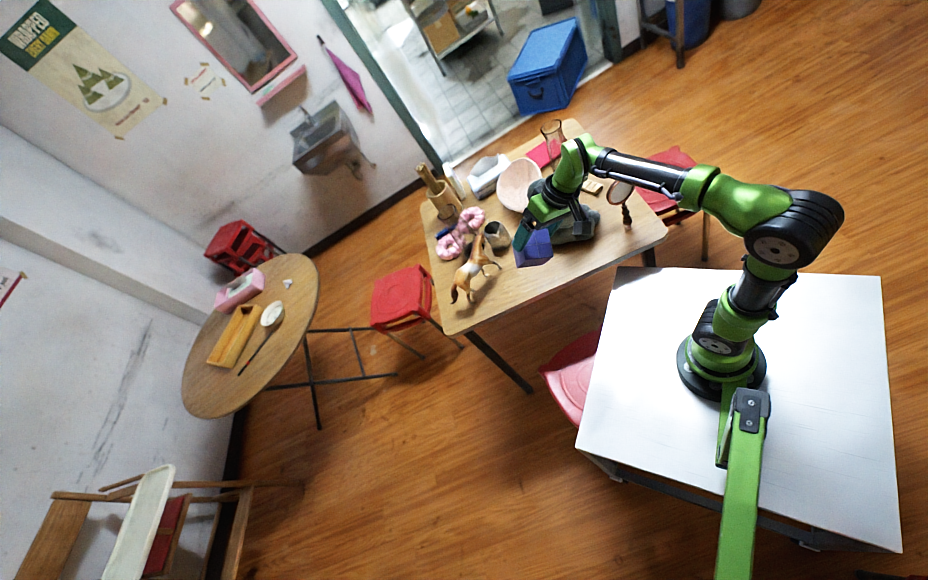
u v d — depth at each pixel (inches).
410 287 70.77
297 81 91.66
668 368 36.00
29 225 74.69
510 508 59.96
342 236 128.30
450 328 46.68
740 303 22.88
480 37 161.01
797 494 27.58
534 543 55.95
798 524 44.40
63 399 71.01
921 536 39.80
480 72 143.96
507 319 79.05
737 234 18.48
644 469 32.76
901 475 42.62
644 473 54.04
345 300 109.24
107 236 87.61
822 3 83.10
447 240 54.18
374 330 96.72
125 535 56.07
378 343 93.56
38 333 72.46
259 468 90.59
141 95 86.33
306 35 85.41
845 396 29.10
